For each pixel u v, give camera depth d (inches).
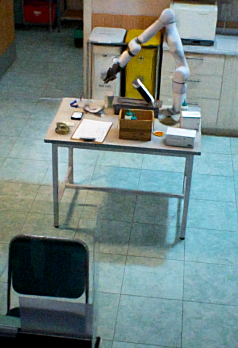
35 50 302.89
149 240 170.17
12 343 97.07
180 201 187.99
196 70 213.25
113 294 150.52
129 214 180.95
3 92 256.27
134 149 155.89
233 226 177.38
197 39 210.88
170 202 187.32
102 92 226.37
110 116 170.46
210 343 137.52
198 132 163.60
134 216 180.12
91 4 224.45
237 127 222.85
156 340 137.77
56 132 160.25
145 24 226.15
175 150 154.67
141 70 220.19
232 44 213.55
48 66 284.24
